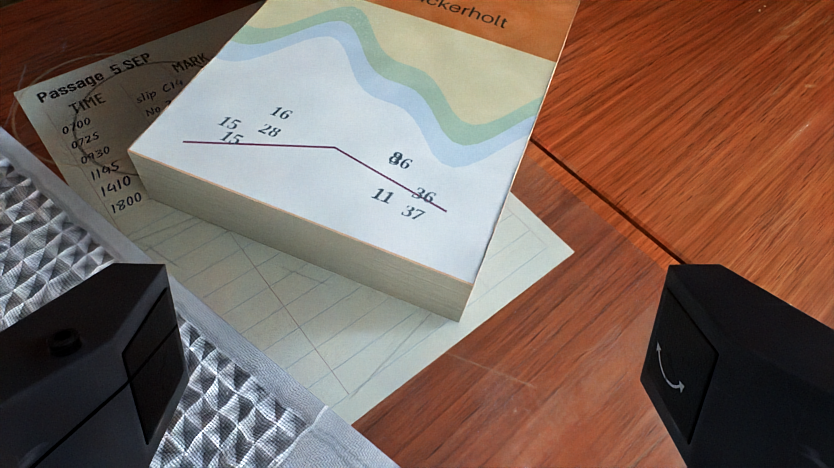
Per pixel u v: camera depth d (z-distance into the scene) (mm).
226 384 207
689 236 269
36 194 246
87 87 291
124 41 313
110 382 78
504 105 257
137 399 83
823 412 69
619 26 357
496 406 216
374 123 244
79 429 75
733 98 327
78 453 76
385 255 211
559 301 243
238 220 235
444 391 217
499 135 246
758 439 77
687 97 325
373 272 225
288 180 223
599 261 257
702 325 84
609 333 237
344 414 209
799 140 312
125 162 266
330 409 205
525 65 274
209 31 323
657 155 297
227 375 209
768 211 281
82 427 76
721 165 297
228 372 209
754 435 77
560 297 245
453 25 286
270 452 195
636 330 239
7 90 285
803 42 364
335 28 278
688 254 263
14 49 302
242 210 227
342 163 230
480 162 237
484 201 225
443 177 231
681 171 292
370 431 207
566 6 304
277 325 227
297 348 222
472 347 228
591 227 267
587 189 280
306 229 219
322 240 221
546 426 213
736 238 270
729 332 78
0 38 306
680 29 361
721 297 86
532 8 300
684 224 273
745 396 77
